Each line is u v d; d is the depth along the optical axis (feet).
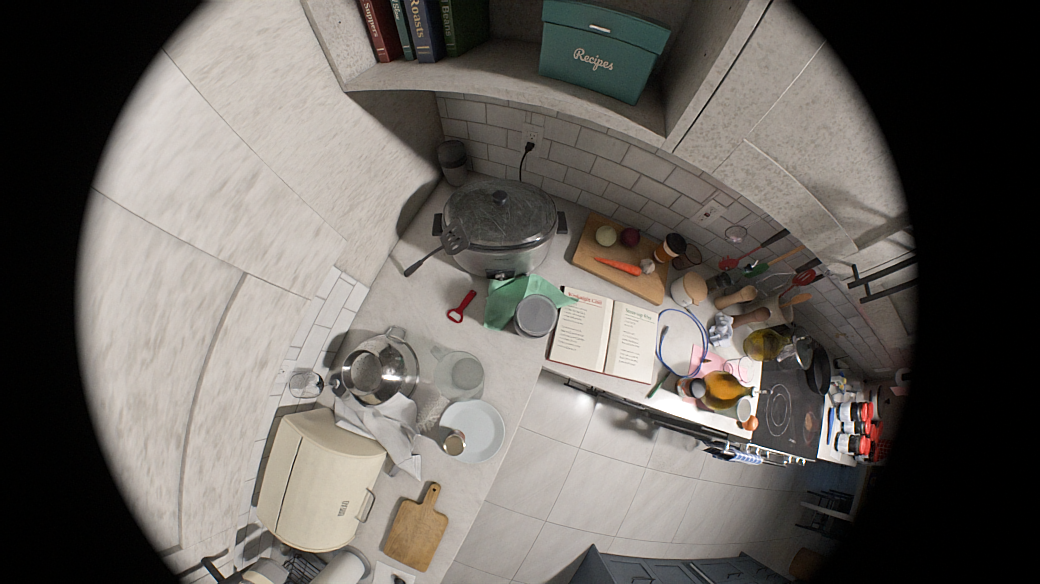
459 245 1.787
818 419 1.585
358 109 1.217
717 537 3.210
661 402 1.905
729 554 2.904
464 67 0.927
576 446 4.366
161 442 0.177
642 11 0.652
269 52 0.501
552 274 2.322
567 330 2.101
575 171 2.166
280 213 0.387
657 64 0.914
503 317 2.151
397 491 1.689
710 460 4.006
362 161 1.514
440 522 1.567
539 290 2.217
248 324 0.390
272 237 0.391
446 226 1.776
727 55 0.324
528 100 0.849
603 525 3.739
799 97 0.263
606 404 4.623
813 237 0.586
